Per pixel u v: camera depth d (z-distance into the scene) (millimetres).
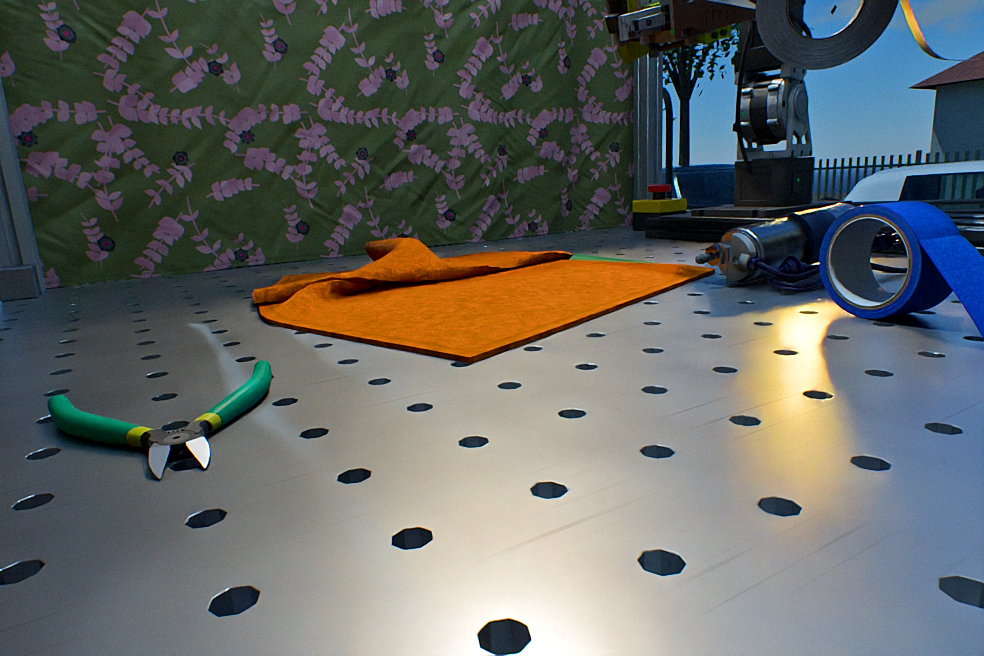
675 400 294
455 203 1092
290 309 527
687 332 416
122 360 422
